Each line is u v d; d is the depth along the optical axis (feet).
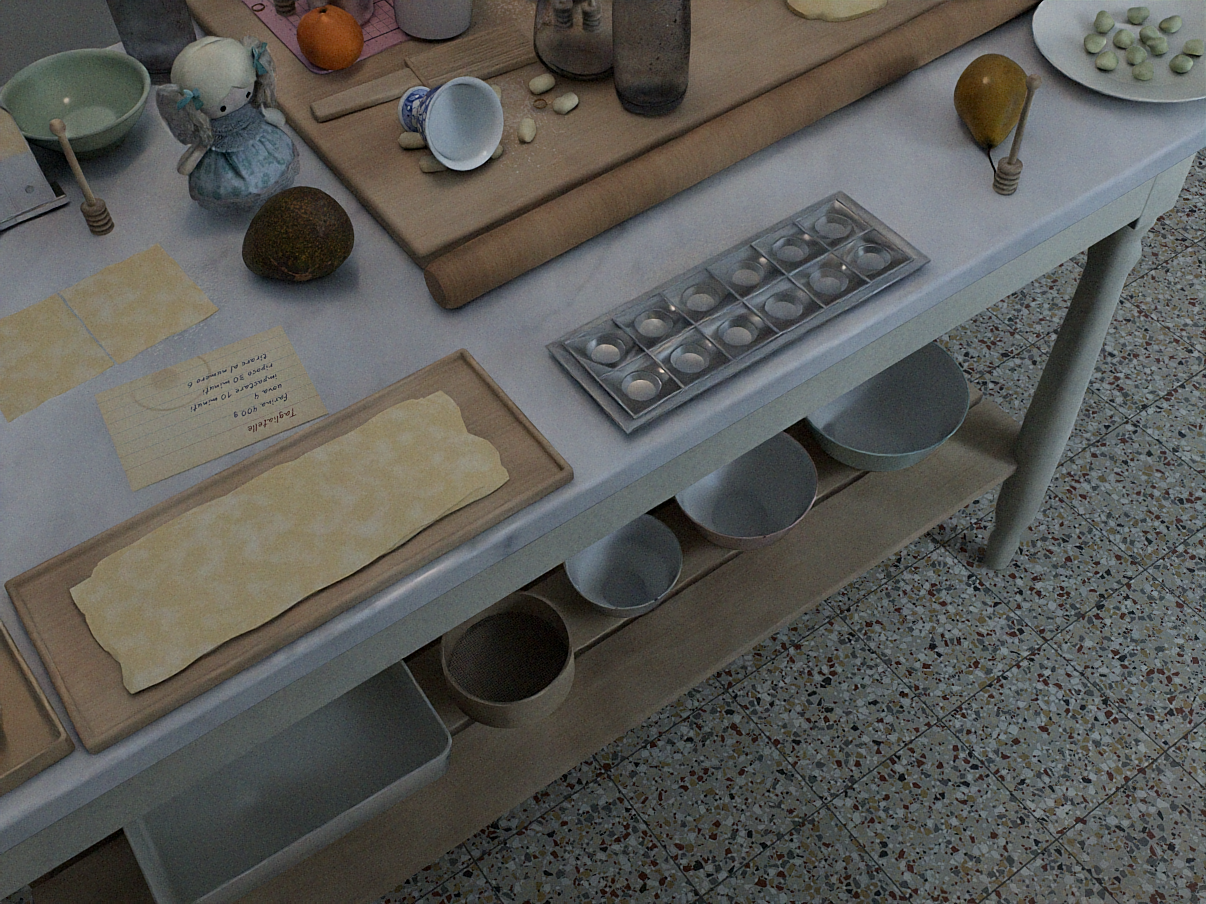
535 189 3.569
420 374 3.193
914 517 5.334
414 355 3.282
